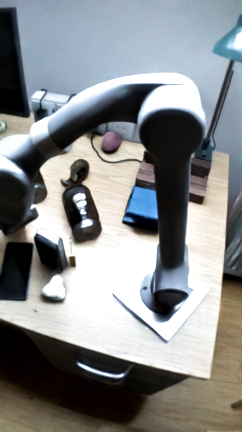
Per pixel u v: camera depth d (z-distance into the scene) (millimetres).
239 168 1045
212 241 767
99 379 752
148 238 762
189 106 263
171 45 773
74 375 1194
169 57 803
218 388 1182
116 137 915
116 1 706
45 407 1099
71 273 690
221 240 771
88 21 771
